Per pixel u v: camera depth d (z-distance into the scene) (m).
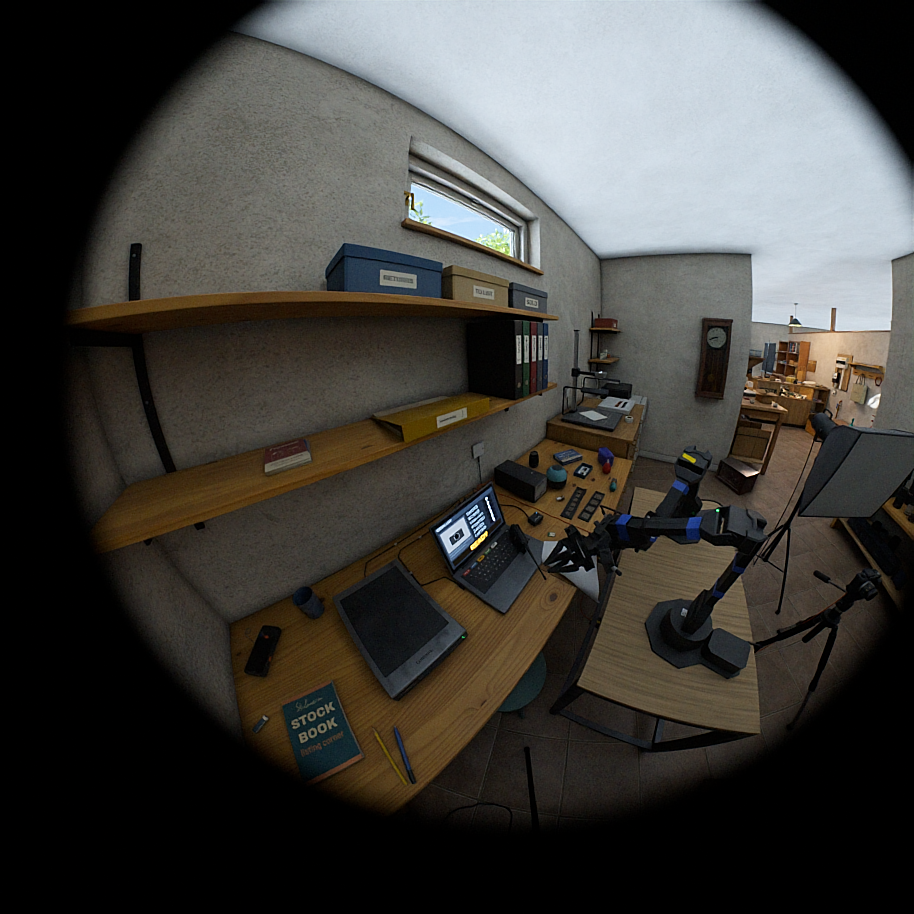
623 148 0.763
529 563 0.678
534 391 0.988
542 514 0.953
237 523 0.324
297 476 0.324
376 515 0.704
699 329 2.044
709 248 1.682
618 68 0.349
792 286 1.904
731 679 0.166
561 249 1.659
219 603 0.211
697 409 2.184
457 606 0.517
